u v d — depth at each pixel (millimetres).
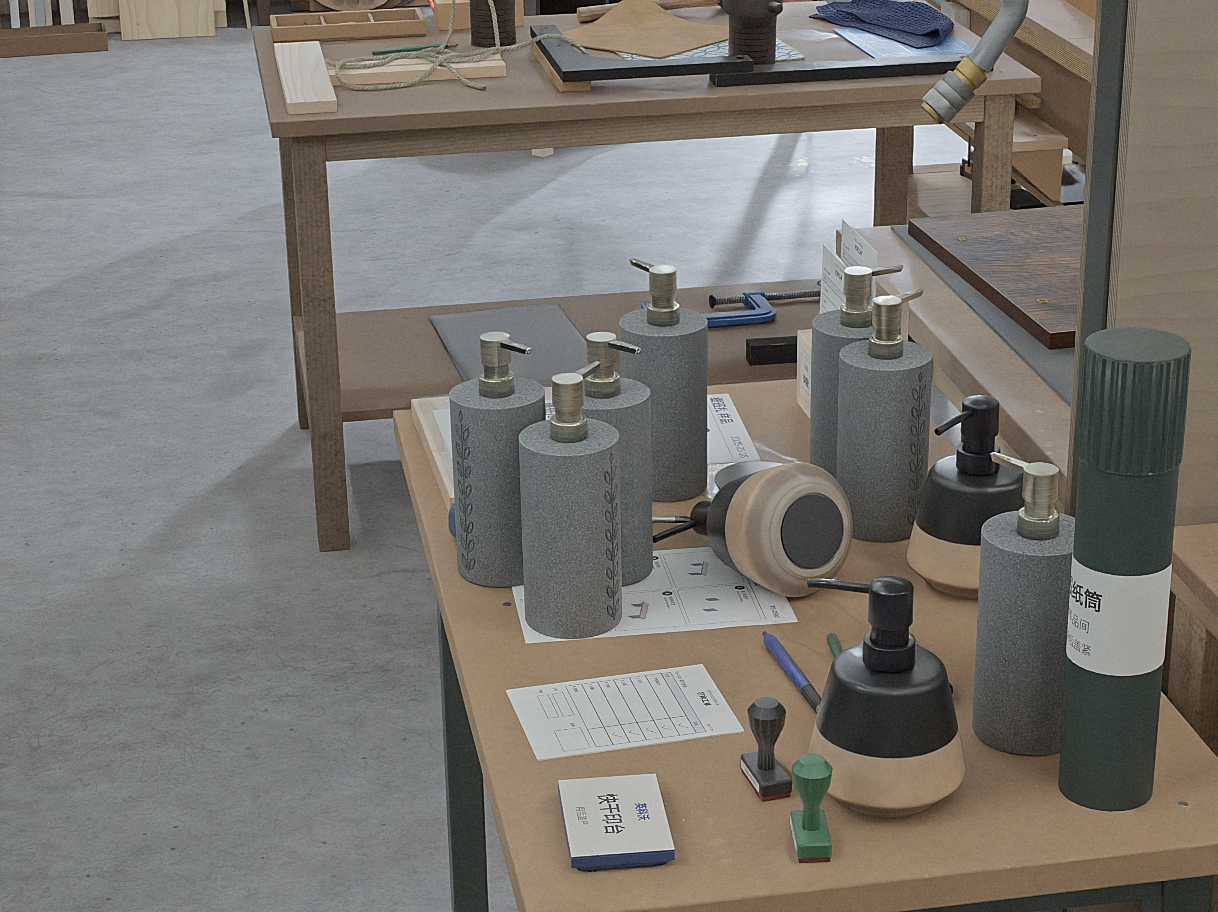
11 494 4057
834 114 3699
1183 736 1636
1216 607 1752
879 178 4356
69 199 5749
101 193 5795
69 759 3204
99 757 3208
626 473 1834
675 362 1977
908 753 1511
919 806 1523
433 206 5647
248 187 5825
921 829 1528
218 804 3088
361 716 3304
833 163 5951
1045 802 1557
